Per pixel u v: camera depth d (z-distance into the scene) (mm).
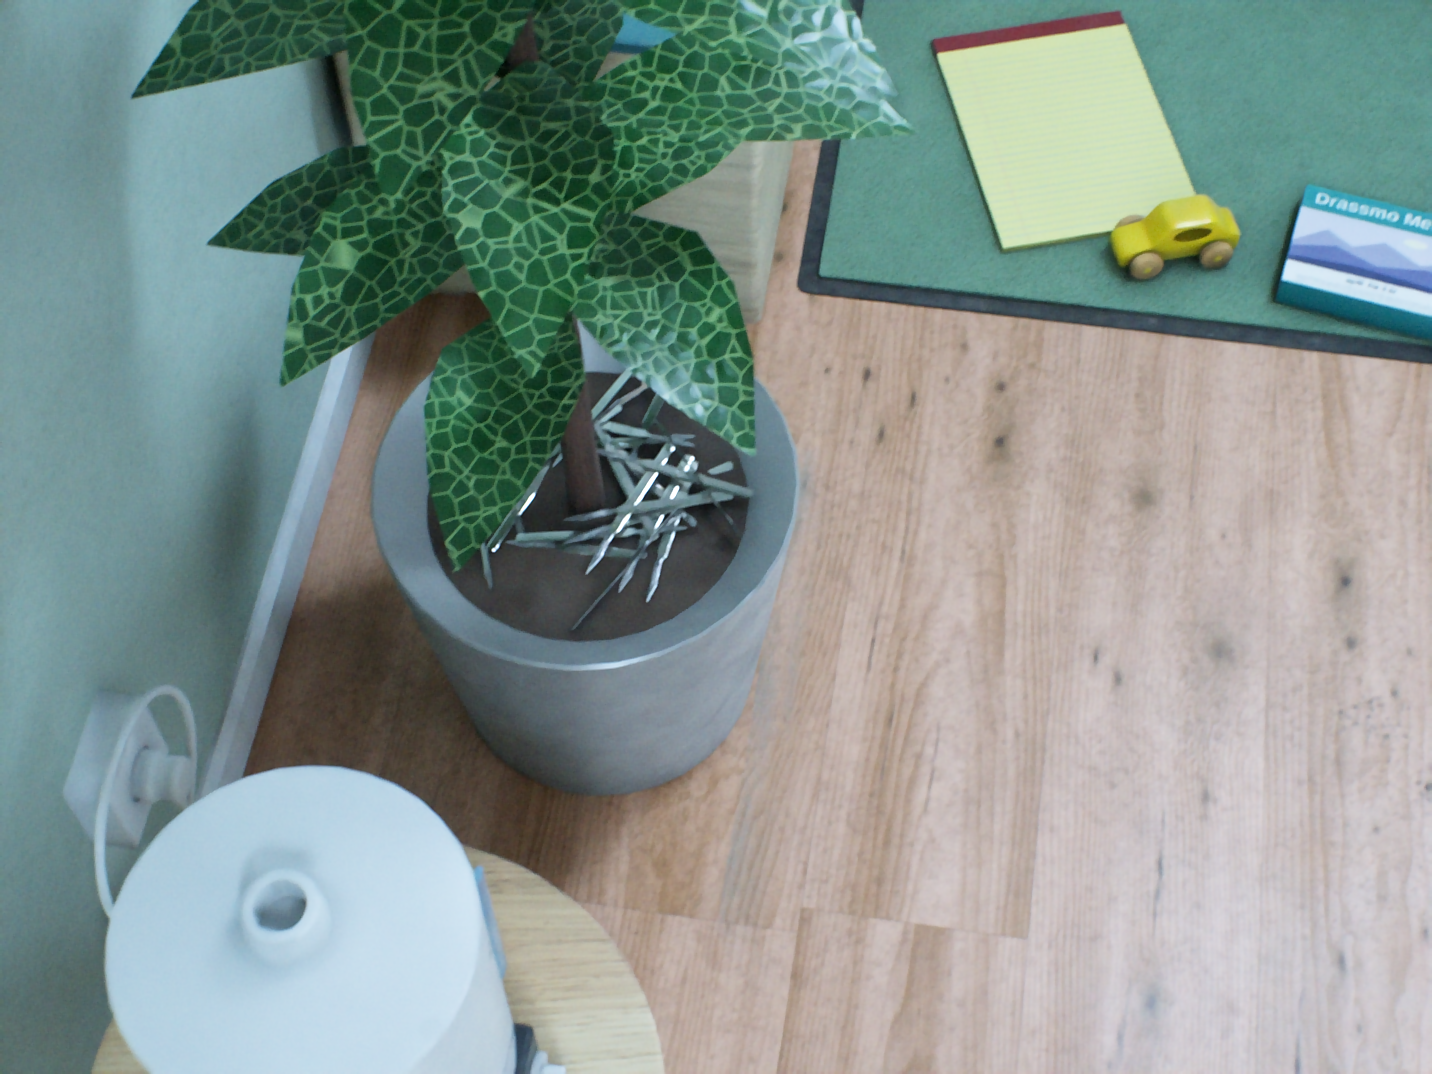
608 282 1391
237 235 1486
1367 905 1863
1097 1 2423
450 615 1690
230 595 1883
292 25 1251
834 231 2255
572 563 1736
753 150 1938
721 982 1836
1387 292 2157
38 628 1481
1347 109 2333
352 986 1097
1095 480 2097
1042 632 2009
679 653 1673
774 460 1764
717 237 2045
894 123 1389
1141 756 1941
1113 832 1903
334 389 2093
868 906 1870
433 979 1104
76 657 1555
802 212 2279
